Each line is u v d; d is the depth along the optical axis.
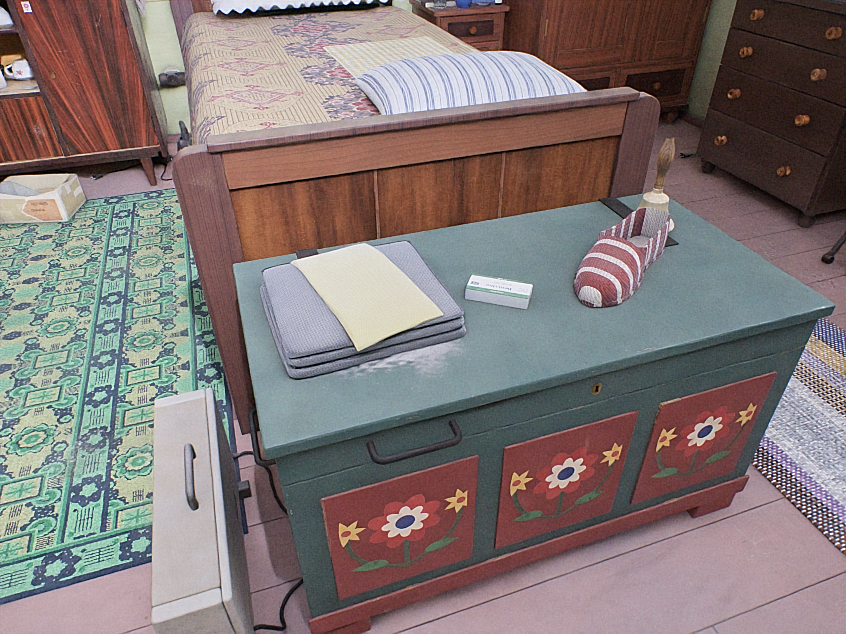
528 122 1.164
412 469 0.811
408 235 1.087
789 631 1.011
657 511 1.102
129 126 2.284
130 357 1.588
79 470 1.288
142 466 1.296
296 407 0.740
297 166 1.063
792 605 1.047
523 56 1.362
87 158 2.296
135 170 2.601
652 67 2.787
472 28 2.626
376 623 1.027
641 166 1.312
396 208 1.185
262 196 1.082
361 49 1.881
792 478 1.258
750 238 2.087
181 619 0.775
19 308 1.771
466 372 0.789
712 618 1.030
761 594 1.063
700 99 2.954
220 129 1.287
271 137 1.011
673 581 1.084
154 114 2.288
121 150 2.324
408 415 0.734
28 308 1.770
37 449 1.336
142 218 2.227
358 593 0.932
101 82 2.173
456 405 0.753
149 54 2.536
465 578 1.010
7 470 1.289
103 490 1.246
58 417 1.414
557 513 0.992
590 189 1.316
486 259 1.018
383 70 1.338
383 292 0.847
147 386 1.498
